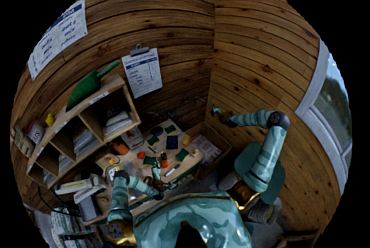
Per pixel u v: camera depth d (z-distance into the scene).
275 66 0.379
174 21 0.379
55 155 0.324
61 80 0.231
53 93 0.225
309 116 0.296
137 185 0.395
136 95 0.611
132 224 0.173
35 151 0.140
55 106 0.273
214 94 1.031
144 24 0.321
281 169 0.575
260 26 0.253
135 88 0.573
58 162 0.310
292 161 0.530
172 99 0.861
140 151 0.787
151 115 0.840
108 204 0.522
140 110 0.740
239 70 0.640
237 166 0.648
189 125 1.299
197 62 0.724
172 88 0.781
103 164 0.715
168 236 0.146
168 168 0.698
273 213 0.675
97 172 0.600
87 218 0.377
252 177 0.209
